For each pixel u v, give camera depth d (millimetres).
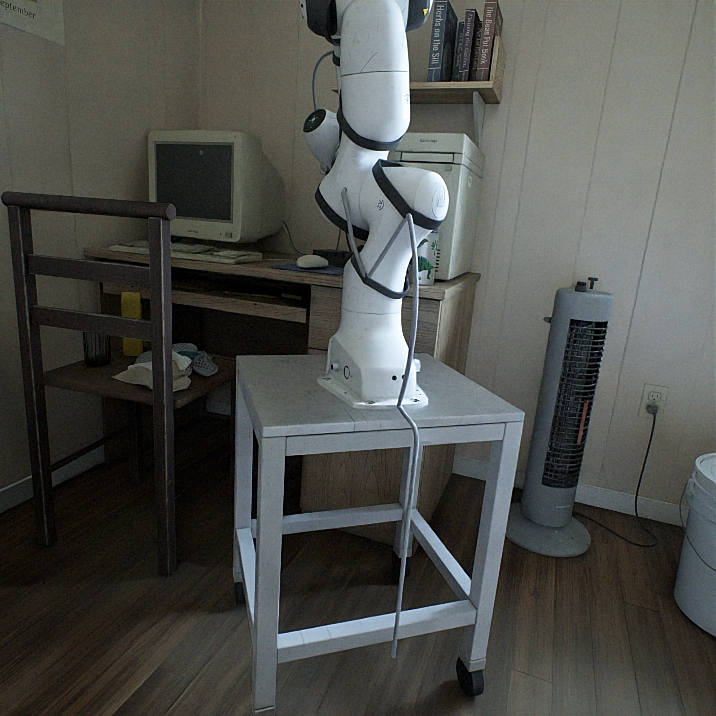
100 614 1169
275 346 2082
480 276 1782
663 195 1544
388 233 855
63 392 1655
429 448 1422
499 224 1725
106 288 1649
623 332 1659
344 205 887
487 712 1003
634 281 1618
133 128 1751
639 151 1543
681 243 1553
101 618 1158
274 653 856
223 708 971
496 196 1711
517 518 1632
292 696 1006
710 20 1422
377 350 885
